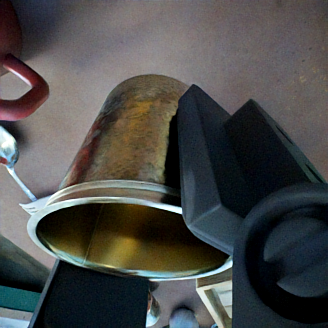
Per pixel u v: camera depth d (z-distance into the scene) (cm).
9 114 11.0
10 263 181.0
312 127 20.1
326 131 20.4
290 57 16.8
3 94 17.7
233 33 15.8
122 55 16.4
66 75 17.0
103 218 7.4
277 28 15.7
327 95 18.5
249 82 17.7
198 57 16.6
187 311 37.6
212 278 30.2
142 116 5.3
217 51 16.4
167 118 5.3
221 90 18.0
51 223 5.4
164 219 7.9
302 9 15.1
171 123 5.3
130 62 16.6
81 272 6.5
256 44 16.2
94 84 17.5
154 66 16.8
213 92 18.1
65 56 16.3
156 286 34.9
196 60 16.7
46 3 14.5
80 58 16.4
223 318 38.8
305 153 21.7
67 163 21.5
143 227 7.8
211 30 15.6
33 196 22.6
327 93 18.4
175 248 7.1
